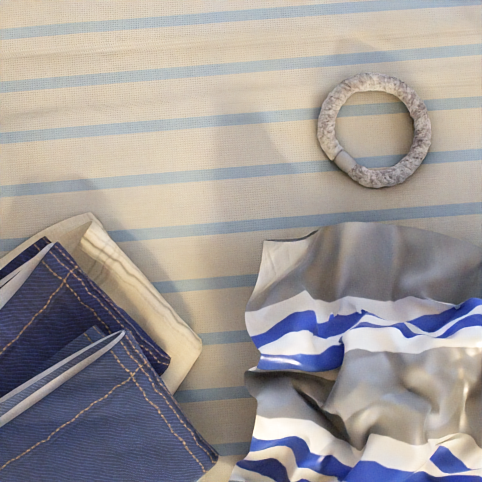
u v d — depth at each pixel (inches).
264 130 26.49
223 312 25.98
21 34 26.84
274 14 26.88
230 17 26.87
